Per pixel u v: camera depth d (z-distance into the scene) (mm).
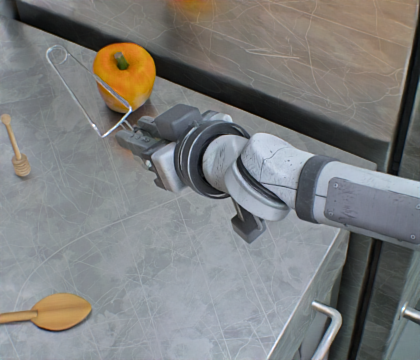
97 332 1036
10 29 1323
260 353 1014
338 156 1169
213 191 797
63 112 1227
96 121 1216
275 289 1060
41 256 1097
